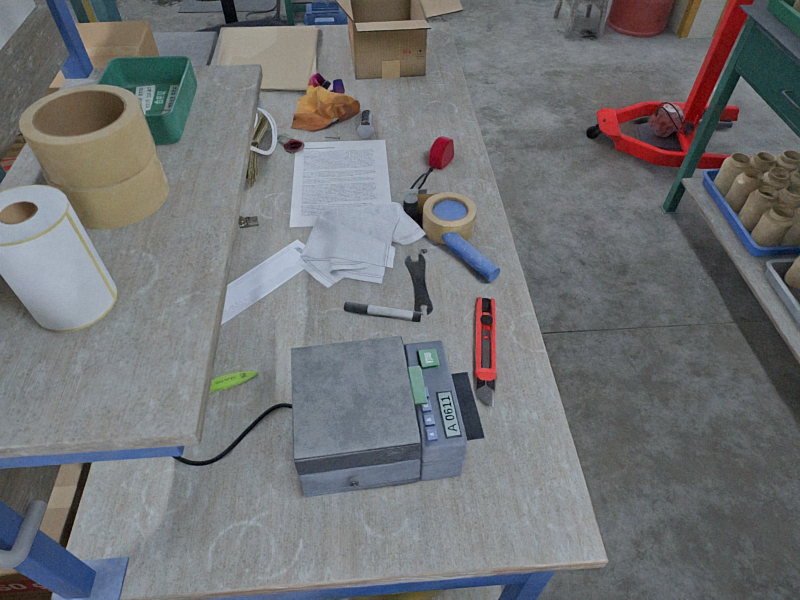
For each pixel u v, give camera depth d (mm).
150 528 758
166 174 628
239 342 959
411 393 752
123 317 495
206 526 760
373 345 802
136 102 544
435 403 765
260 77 786
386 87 1516
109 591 703
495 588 1284
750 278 1892
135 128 533
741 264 1935
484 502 783
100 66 1280
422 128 1389
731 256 1968
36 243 417
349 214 1139
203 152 656
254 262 1084
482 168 1284
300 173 1266
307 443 703
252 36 1679
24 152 652
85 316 481
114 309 500
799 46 1637
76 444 420
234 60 1582
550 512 775
